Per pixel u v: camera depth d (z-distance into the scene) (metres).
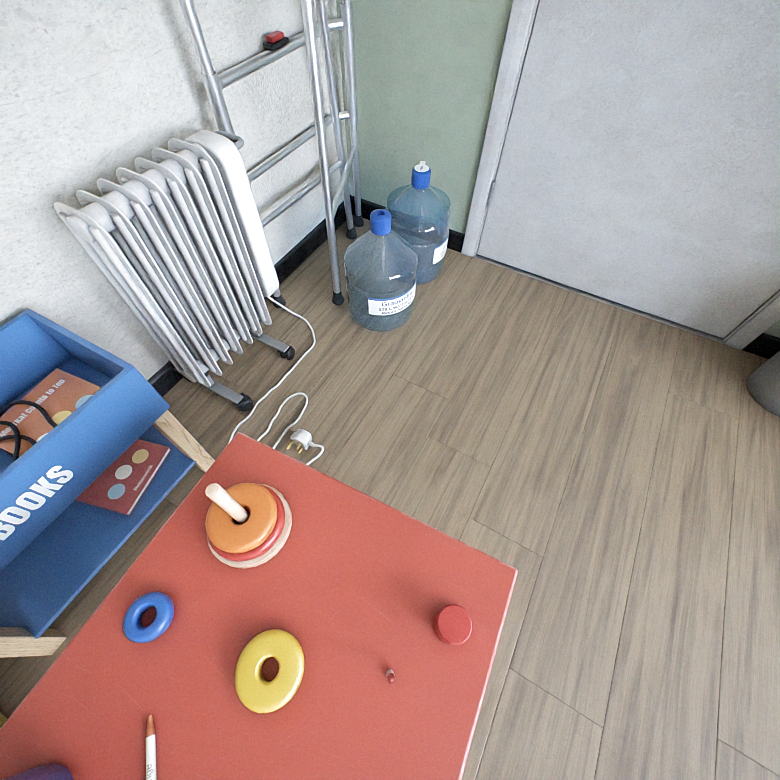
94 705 0.439
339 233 1.615
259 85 1.042
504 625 0.873
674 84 0.942
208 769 0.412
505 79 1.077
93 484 0.922
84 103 0.737
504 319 1.370
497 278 1.483
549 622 0.878
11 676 0.817
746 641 0.869
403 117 1.297
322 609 0.489
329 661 0.461
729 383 1.237
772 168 0.969
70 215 0.669
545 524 0.993
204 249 0.870
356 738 0.426
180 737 0.425
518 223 1.370
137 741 0.423
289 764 0.414
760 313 1.204
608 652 0.851
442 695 0.446
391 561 0.520
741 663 0.847
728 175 1.015
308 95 1.206
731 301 1.228
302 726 0.430
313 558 0.521
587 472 1.070
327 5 1.133
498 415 1.161
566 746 0.769
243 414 1.149
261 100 1.066
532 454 1.095
